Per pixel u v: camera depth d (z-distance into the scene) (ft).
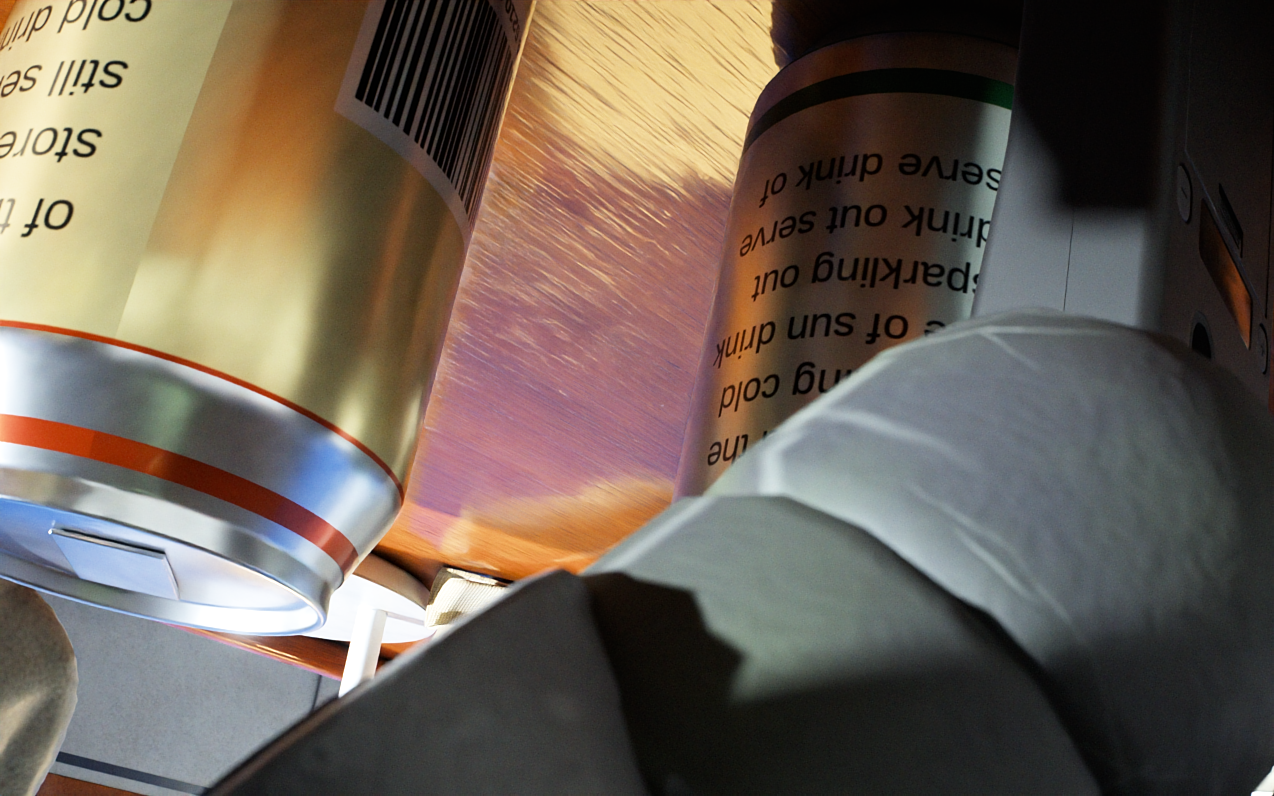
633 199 0.907
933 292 0.602
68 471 0.433
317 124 0.466
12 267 0.426
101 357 0.424
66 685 1.218
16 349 0.422
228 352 0.442
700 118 0.802
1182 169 0.410
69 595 0.584
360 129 0.478
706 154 0.839
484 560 1.903
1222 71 0.454
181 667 7.257
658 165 0.861
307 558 0.498
